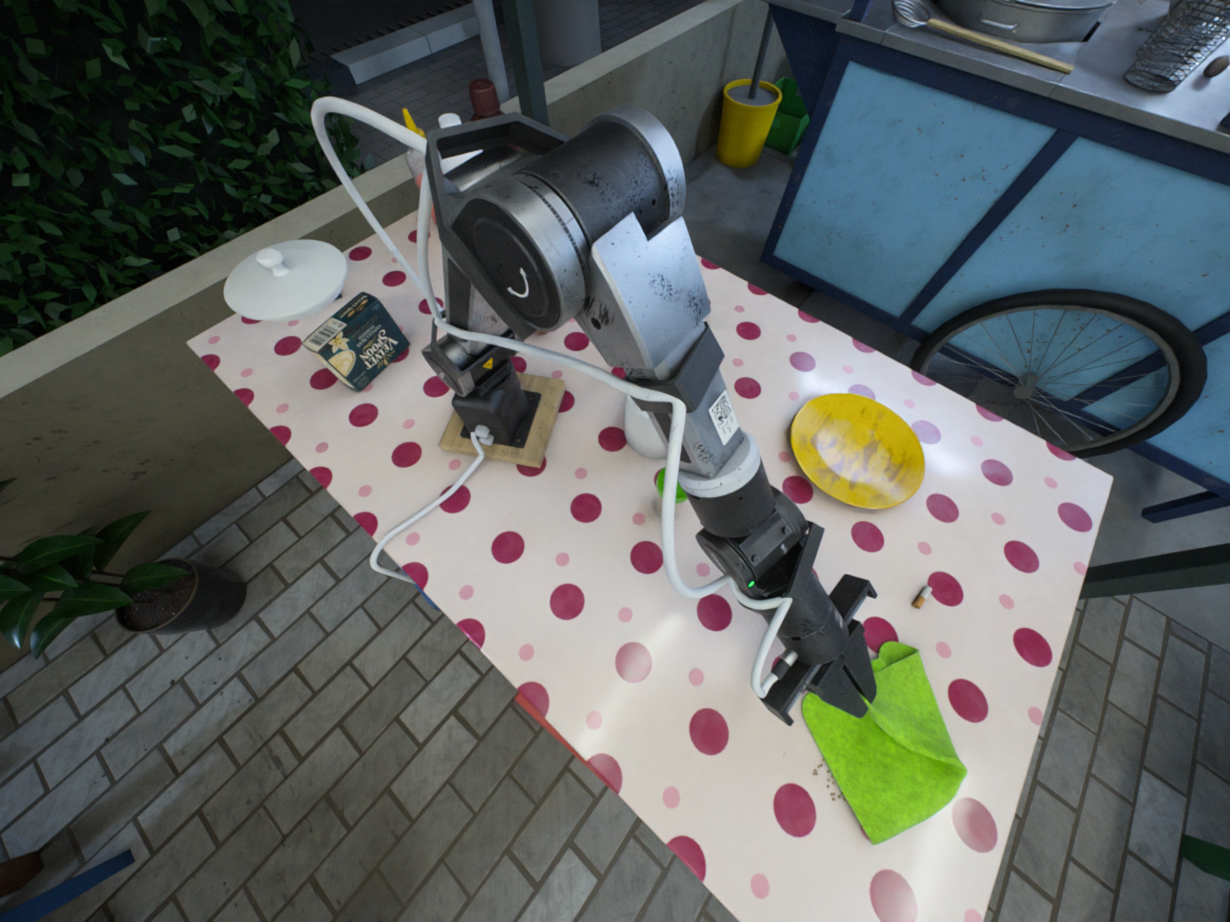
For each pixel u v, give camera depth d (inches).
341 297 25.71
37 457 34.25
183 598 39.11
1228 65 30.38
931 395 23.09
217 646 42.91
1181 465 42.34
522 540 18.97
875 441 21.46
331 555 47.32
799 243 52.16
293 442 21.08
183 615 38.42
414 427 21.60
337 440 21.18
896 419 21.68
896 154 39.79
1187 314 34.83
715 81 75.39
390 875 35.07
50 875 34.80
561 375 23.30
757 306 26.02
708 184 81.39
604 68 56.53
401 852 35.74
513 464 20.72
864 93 38.18
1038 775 39.05
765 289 68.20
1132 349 38.69
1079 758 39.67
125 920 33.67
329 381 22.85
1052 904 35.03
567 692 16.24
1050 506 20.17
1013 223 37.86
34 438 33.45
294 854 35.62
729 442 9.66
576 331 24.82
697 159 85.34
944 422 22.29
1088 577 43.13
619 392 22.84
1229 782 39.08
